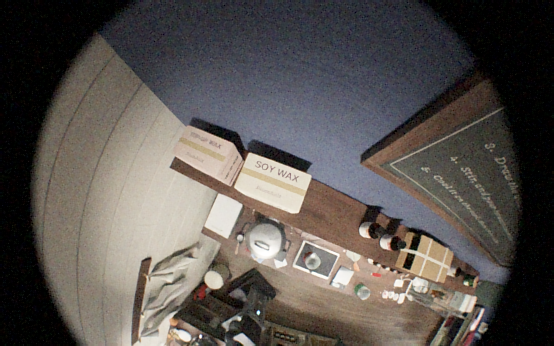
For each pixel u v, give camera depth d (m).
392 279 1.306
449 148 0.137
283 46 0.149
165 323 1.107
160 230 0.760
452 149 0.134
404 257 0.548
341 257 1.334
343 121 0.245
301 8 0.091
